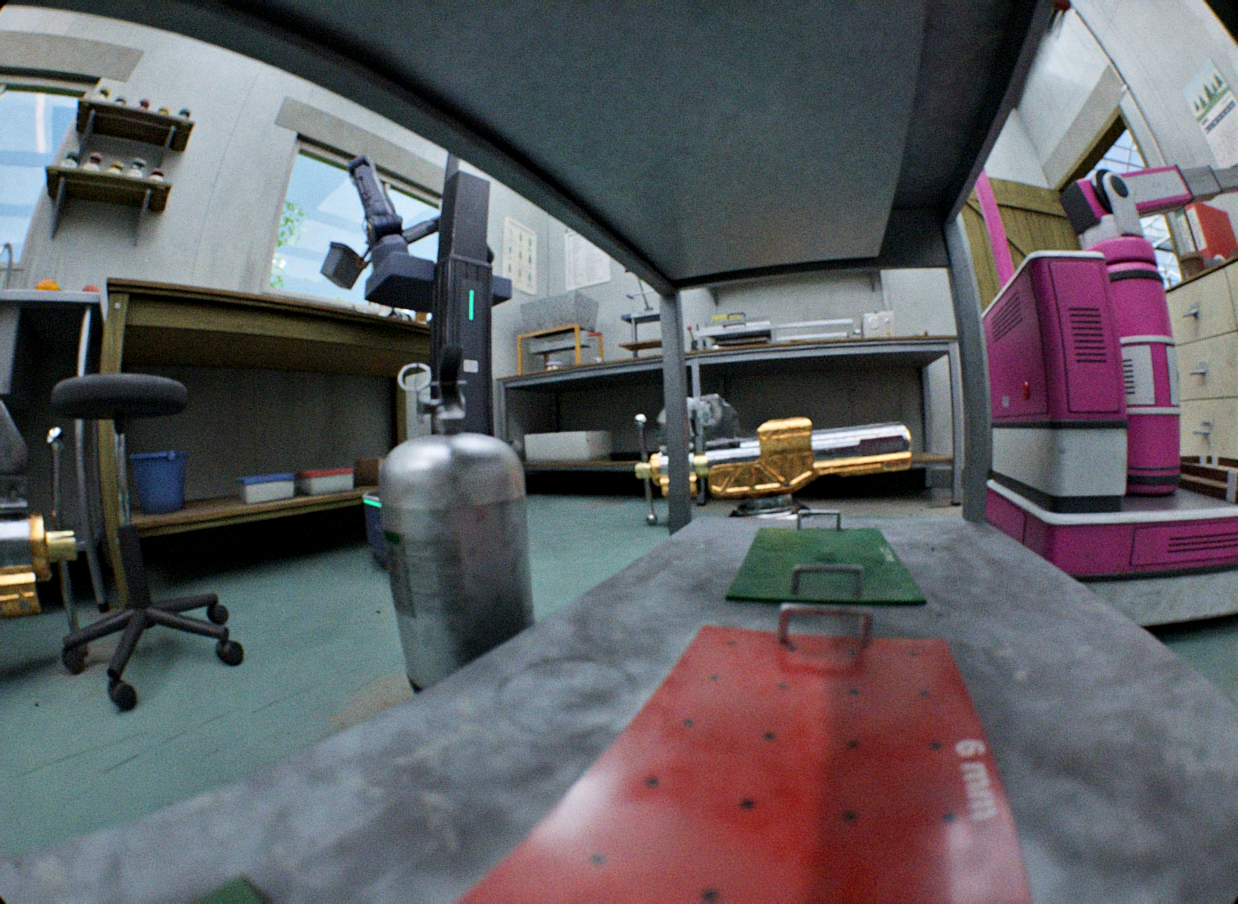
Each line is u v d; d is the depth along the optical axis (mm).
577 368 2568
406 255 1072
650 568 561
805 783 156
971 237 1763
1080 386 409
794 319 2601
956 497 1658
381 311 1646
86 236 562
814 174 423
